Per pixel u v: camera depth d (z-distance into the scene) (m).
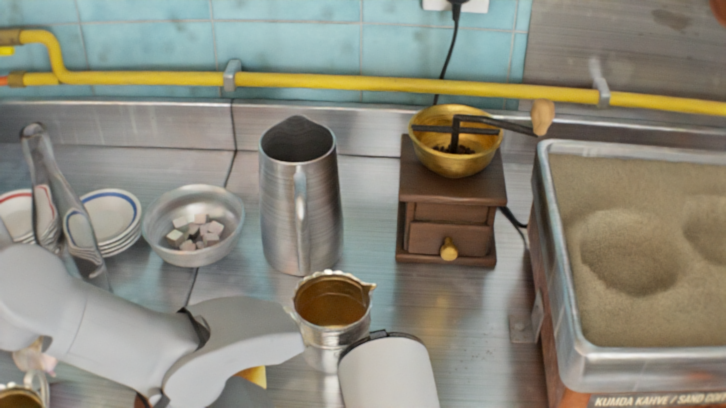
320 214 0.810
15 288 0.468
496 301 0.829
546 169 0.770
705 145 0.980
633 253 0.723
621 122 0.977
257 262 0.878
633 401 0.626
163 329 0.544
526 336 0.783
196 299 0.829
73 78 0.964
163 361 0.537
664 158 0.807
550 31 0.912
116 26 0.956
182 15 0.941
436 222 0.843
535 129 0.771
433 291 0.842
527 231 0.883
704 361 0.575
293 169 0.767
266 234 0.841
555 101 0.979
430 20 0.922
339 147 1.037
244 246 0.899
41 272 0.489
